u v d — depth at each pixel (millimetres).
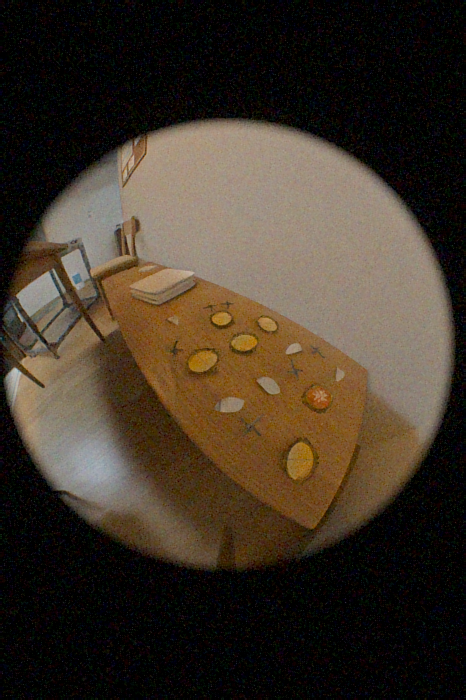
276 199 211
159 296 326
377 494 119
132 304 354
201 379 207
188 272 407
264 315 307
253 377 213
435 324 86
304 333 292
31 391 389
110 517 166
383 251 128
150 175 354
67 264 1381
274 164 145
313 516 71
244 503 305
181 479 358
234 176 217
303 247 250
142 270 567
